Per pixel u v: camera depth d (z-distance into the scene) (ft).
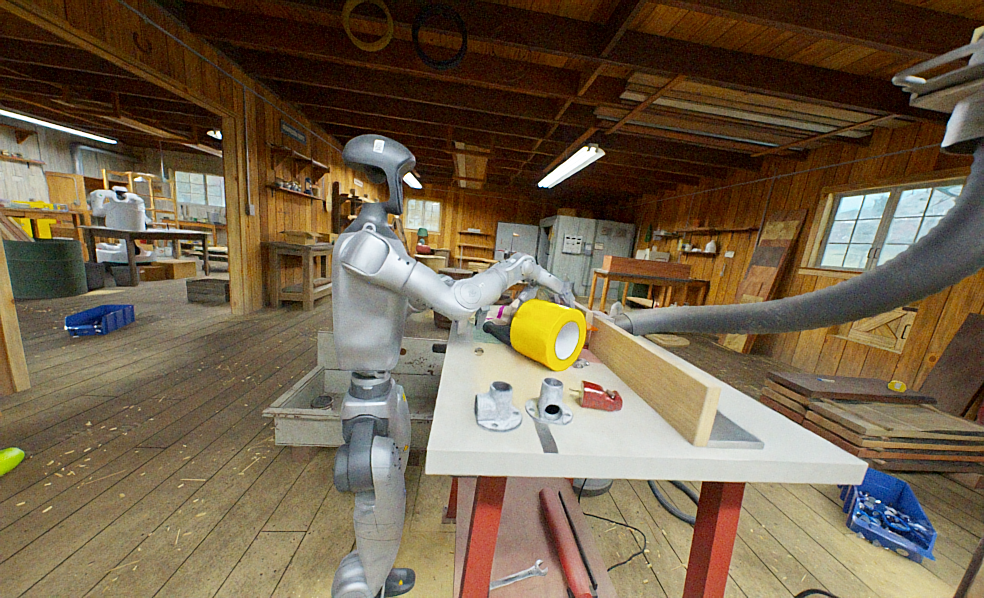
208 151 19.824
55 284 10.676
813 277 11.828
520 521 3.295
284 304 13.034
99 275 12.449
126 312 9.042
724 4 5.557
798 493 5.144
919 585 3.767
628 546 3.873
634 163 15.766
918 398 6.624
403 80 10.580
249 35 8.288
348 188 19.488
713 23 6.847
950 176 8.620
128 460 4.334
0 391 5.328
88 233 12.684
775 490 5.152
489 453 1.139
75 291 11.166
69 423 4.914
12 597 2.747
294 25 8.335
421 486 4.440
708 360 11.772
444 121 12.761
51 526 3.367
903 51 6.074
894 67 7.604
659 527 4.197
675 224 20.019
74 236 17.065
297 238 12.185
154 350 7.680
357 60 8.630
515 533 3.152
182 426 5.122
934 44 6.044
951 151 1.338
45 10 5.422
